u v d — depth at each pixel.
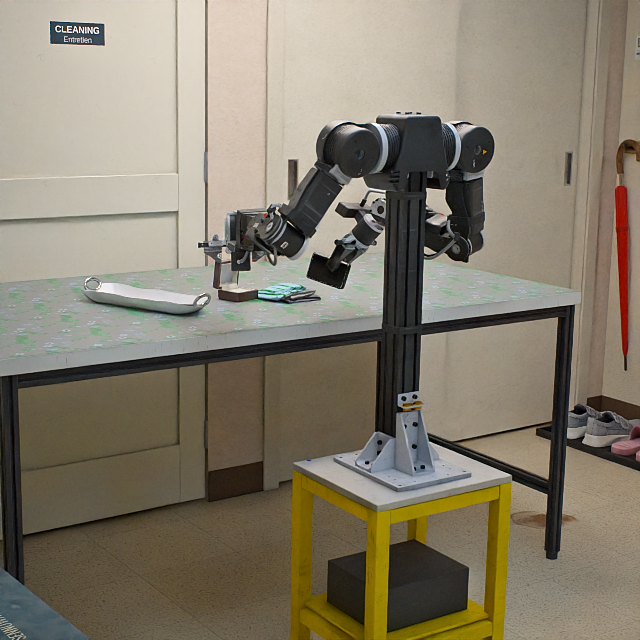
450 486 2.493
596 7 4.353
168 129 3.455
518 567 3.267
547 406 4.637
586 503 3.781
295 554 2.658
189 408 3.645
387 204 2.504
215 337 2.557
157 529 3.493
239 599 3.032
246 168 3.604
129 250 3.449
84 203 3.331
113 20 3.300
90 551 3.321
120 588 3.083
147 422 3.582
